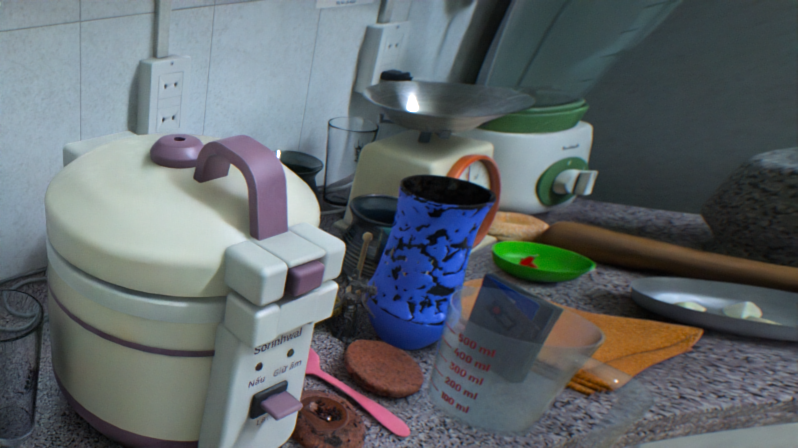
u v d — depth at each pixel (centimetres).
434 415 63.8
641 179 108.3
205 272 46.5
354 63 109.5
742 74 101.8
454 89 95.6
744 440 81.0
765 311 79.1
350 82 111.0
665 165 106.6
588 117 110.7
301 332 50.3
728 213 88.0
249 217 47.0
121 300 50.1
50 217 55.3
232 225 47.5
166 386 52.1
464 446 60.3
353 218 85.9
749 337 76.7
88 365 56.0
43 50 80.7
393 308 70.4
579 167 99.2
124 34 85.4
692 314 75.9
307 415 61.6
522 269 84.0
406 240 67.8
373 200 89.1
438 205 63.5
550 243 91.0
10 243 90.9
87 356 55.6
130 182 53.2
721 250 90.2
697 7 103.1
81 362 56.8
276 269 43.1
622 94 107.9
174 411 53.4
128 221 49.2
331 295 47.6
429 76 121.0
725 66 102.4
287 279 44.5
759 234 86.9
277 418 49.2
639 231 97.3
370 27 106.4
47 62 81.7
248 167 45.9
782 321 78.1
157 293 48.3
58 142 87.5
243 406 50.8
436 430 62.0
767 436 81.6
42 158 87.4
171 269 46.8
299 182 55.1
